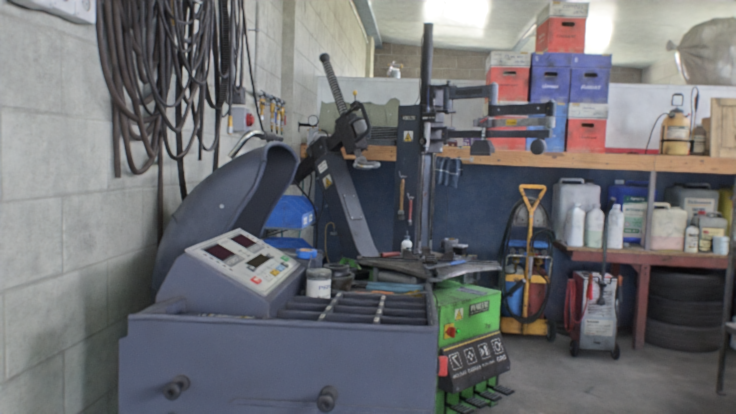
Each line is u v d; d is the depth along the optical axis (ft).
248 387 3.407
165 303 3.612
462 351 8.415
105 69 4.923
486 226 14.497
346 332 3.322
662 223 12.423
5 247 4.044
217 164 7.930
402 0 21.581
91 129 5.043
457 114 14.346
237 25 8.245
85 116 4.948
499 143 12.484
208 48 6.637
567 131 12.414
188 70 5.563
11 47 4.010
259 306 3.712
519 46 25.944
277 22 11.330
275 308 3.864
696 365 11.672
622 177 14.081
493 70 12.397
